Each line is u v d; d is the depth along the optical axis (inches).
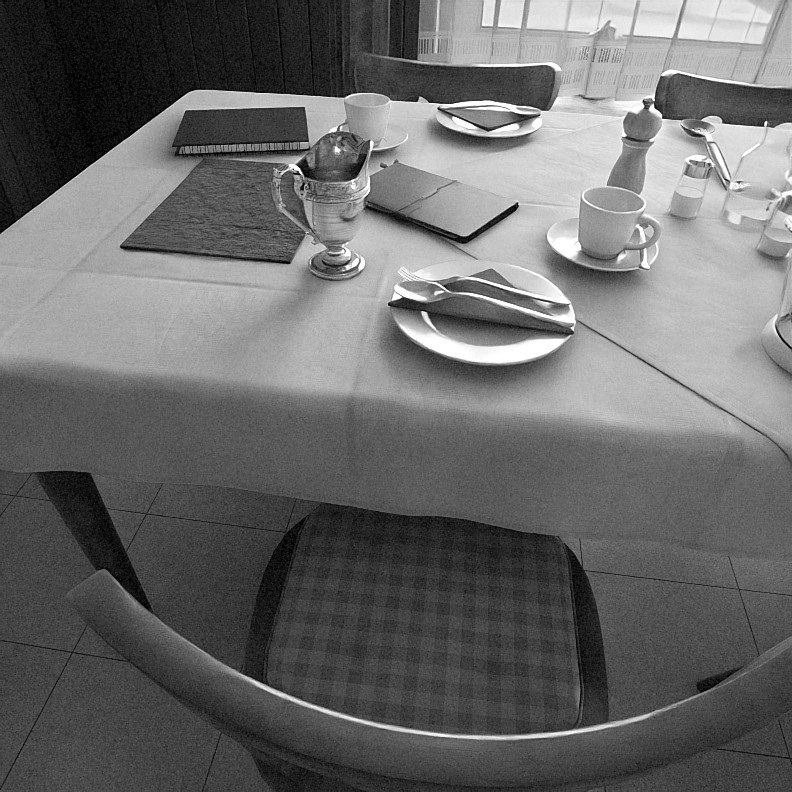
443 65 51.50
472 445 22.77
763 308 27.64
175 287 27.93
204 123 42.57
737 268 30.33
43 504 54.59
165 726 40.97
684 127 44.25
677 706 12.40
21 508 54.20
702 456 21.55
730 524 23.49
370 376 23.49
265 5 69.91
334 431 23.35
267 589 29.36
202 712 12.44
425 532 30.82
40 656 44.29
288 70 74.45
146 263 29.49
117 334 25.16
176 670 12.60
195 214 33.15
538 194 36.37
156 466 25.95
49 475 32.44
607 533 24.94
